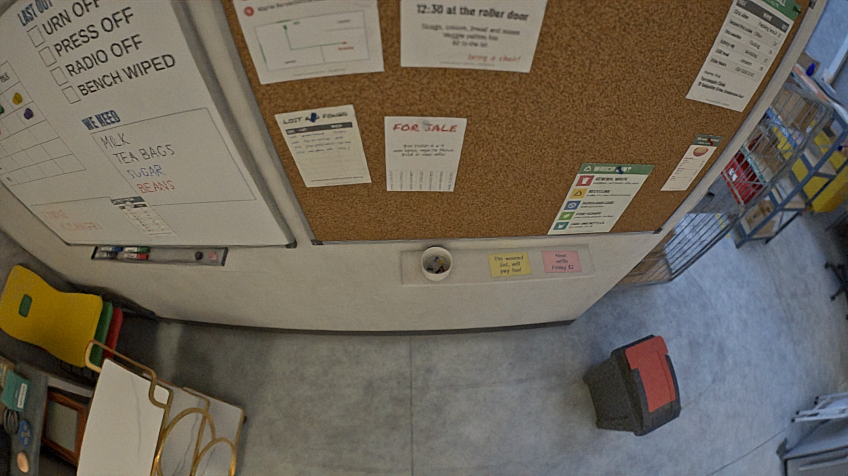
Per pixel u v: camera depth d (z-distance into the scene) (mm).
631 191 769
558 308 1537
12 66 349
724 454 1191
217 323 1739
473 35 462
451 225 890
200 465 1283
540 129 617
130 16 369
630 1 383
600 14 411
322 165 695
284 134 618
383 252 1032
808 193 1973
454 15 435
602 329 1765
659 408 1075
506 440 1467
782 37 341
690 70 464
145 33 402
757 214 1831
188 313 1627
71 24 341
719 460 1179
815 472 670
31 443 585
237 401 1582
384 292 1293
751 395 1356
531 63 498
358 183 746
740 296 1770
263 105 559
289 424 1528
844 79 1520
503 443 1460
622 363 1237
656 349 1203
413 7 425
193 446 1066
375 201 801
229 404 1492
